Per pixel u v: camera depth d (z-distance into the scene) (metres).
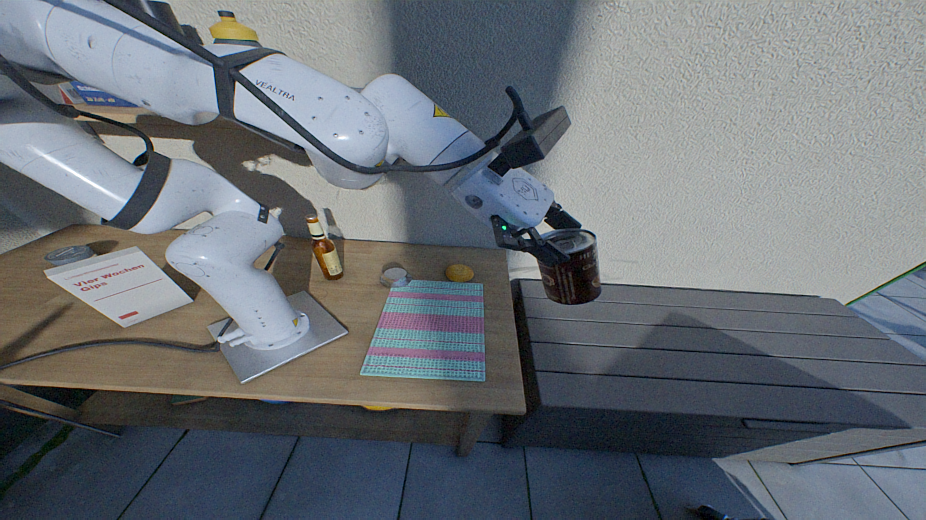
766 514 0.990
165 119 0.561
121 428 1.110
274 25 0.574
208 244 0.416
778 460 1.076
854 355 0.858
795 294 1.104
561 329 0.889
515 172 0.354
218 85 0.217
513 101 0.258
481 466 1.067
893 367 0.829
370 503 0.966
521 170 0.367
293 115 0.230
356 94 0.245
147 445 1.073
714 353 0.843
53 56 0.238
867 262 0.966
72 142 0.335
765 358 0.835
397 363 0.593
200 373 0.559
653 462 1.103
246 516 0.925
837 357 0.849
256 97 0.217
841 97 0.620
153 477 0.996
